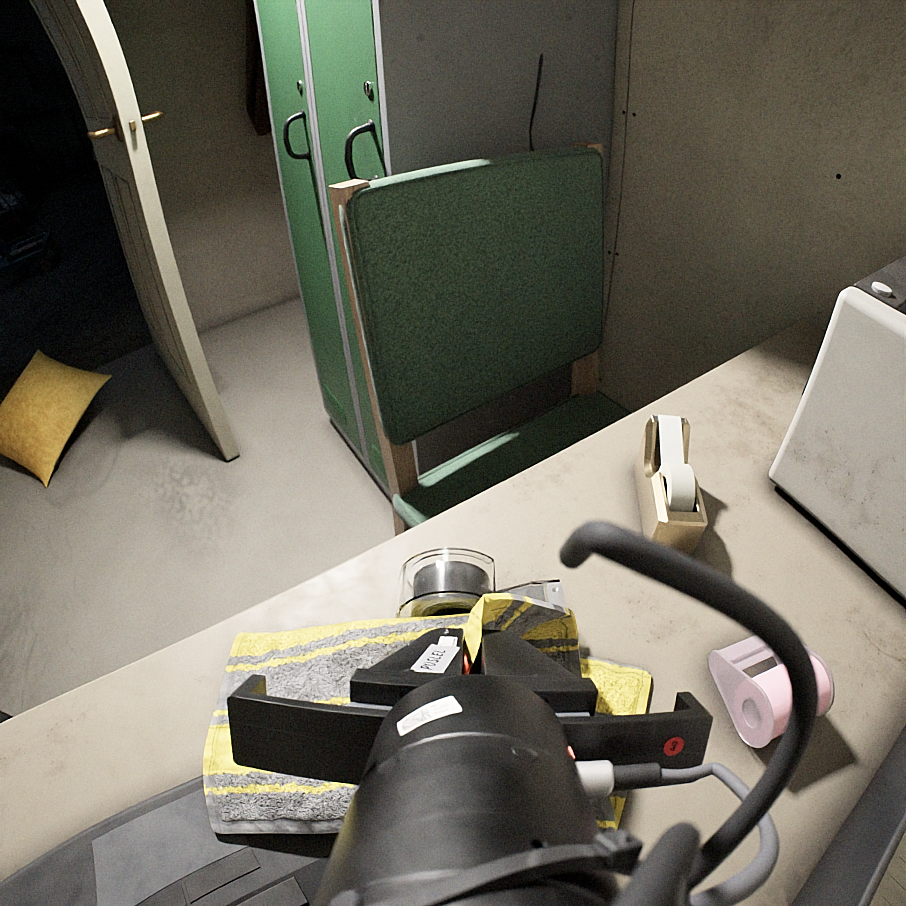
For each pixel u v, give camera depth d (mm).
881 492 321
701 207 767
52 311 2543
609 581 378
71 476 1546
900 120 456
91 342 2195
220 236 1949
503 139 747
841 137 508
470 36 604
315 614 368
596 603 366
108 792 263
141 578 1265
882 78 455
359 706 155
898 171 475
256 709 148
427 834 73
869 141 486
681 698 157
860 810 228
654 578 66
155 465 1568
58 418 1571
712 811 250
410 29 560
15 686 1009
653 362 1030
